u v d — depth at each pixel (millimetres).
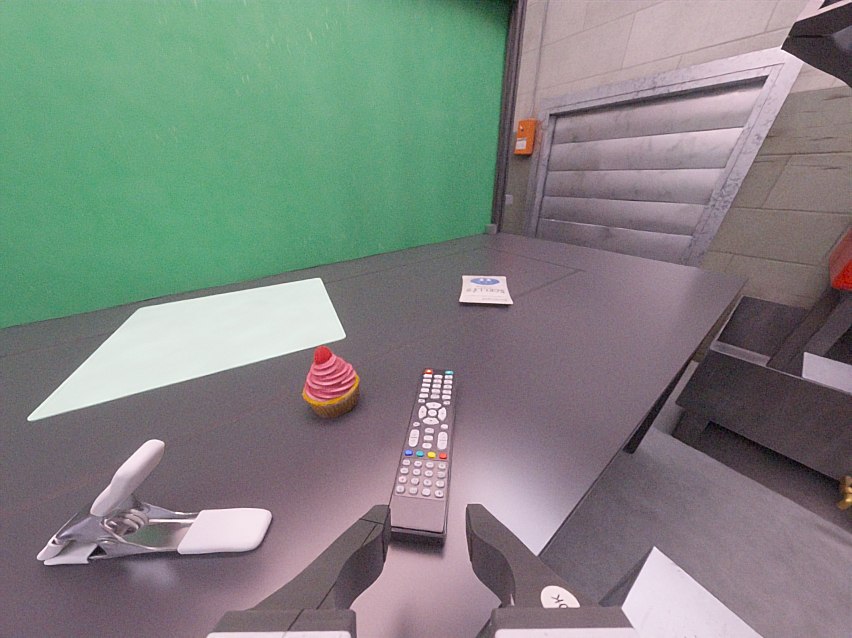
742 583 706
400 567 191
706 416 970
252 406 327
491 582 121
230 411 321
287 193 705
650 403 319
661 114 1342
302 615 82
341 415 313
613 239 1690
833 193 1007
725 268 1294
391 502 210
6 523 221
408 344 439
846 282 764
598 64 1405
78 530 176
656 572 373
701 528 815
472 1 790
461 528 211
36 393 355
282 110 633
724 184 1208
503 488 237
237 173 628
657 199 1467
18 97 432
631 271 726
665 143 1368
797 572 723
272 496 235
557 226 1941
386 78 735
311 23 603
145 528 213
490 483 241
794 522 824
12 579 190
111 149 507
